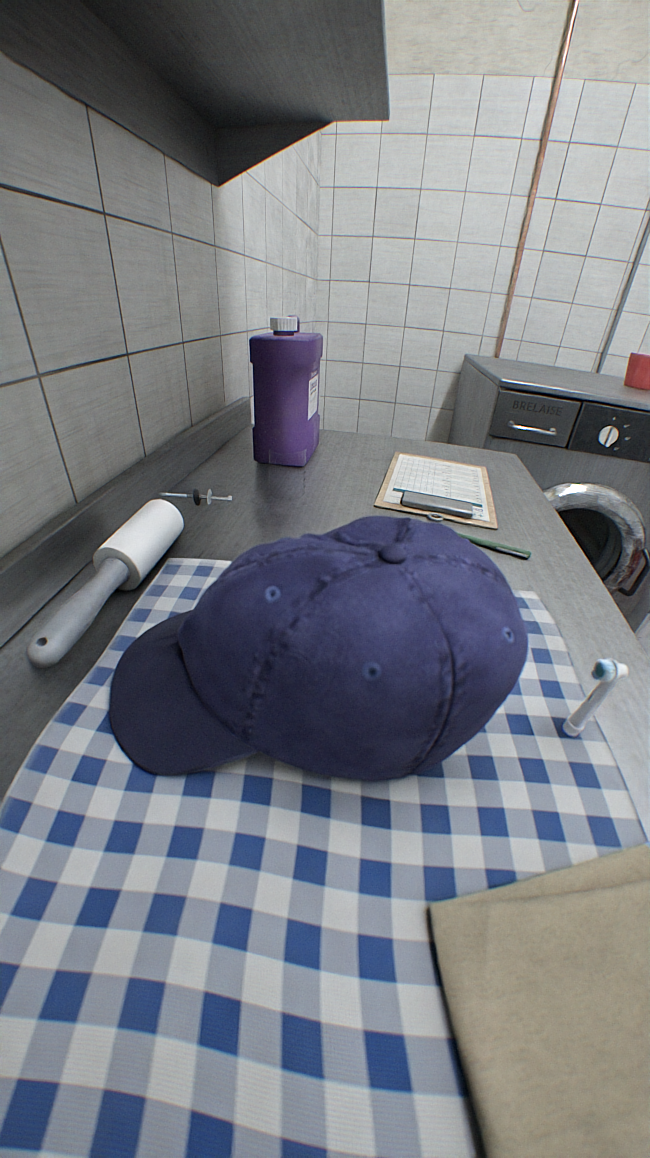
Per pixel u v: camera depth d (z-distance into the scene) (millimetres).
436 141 1023
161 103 384
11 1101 114
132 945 158
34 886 172
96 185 335
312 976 152
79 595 309
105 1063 125
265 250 807
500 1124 109
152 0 264
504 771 235
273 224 822
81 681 282
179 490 557
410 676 173
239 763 238
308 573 201
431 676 172
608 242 1077
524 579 409
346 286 1332
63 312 338
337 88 393
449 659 172
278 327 519
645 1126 109
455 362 1415
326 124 478
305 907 175
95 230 349
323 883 184
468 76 915
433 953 159
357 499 547
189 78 376
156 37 308
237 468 627
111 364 421
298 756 215
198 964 154
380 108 433
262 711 210
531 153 991
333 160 1103
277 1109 118
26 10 225
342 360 1499
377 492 569
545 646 326
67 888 174
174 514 417
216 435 677
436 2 834
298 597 198
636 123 893
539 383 862
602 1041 129
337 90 398
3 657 295
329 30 299
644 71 826
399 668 173
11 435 312
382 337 1417
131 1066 125
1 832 191
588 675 301
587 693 286
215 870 187
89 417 405
